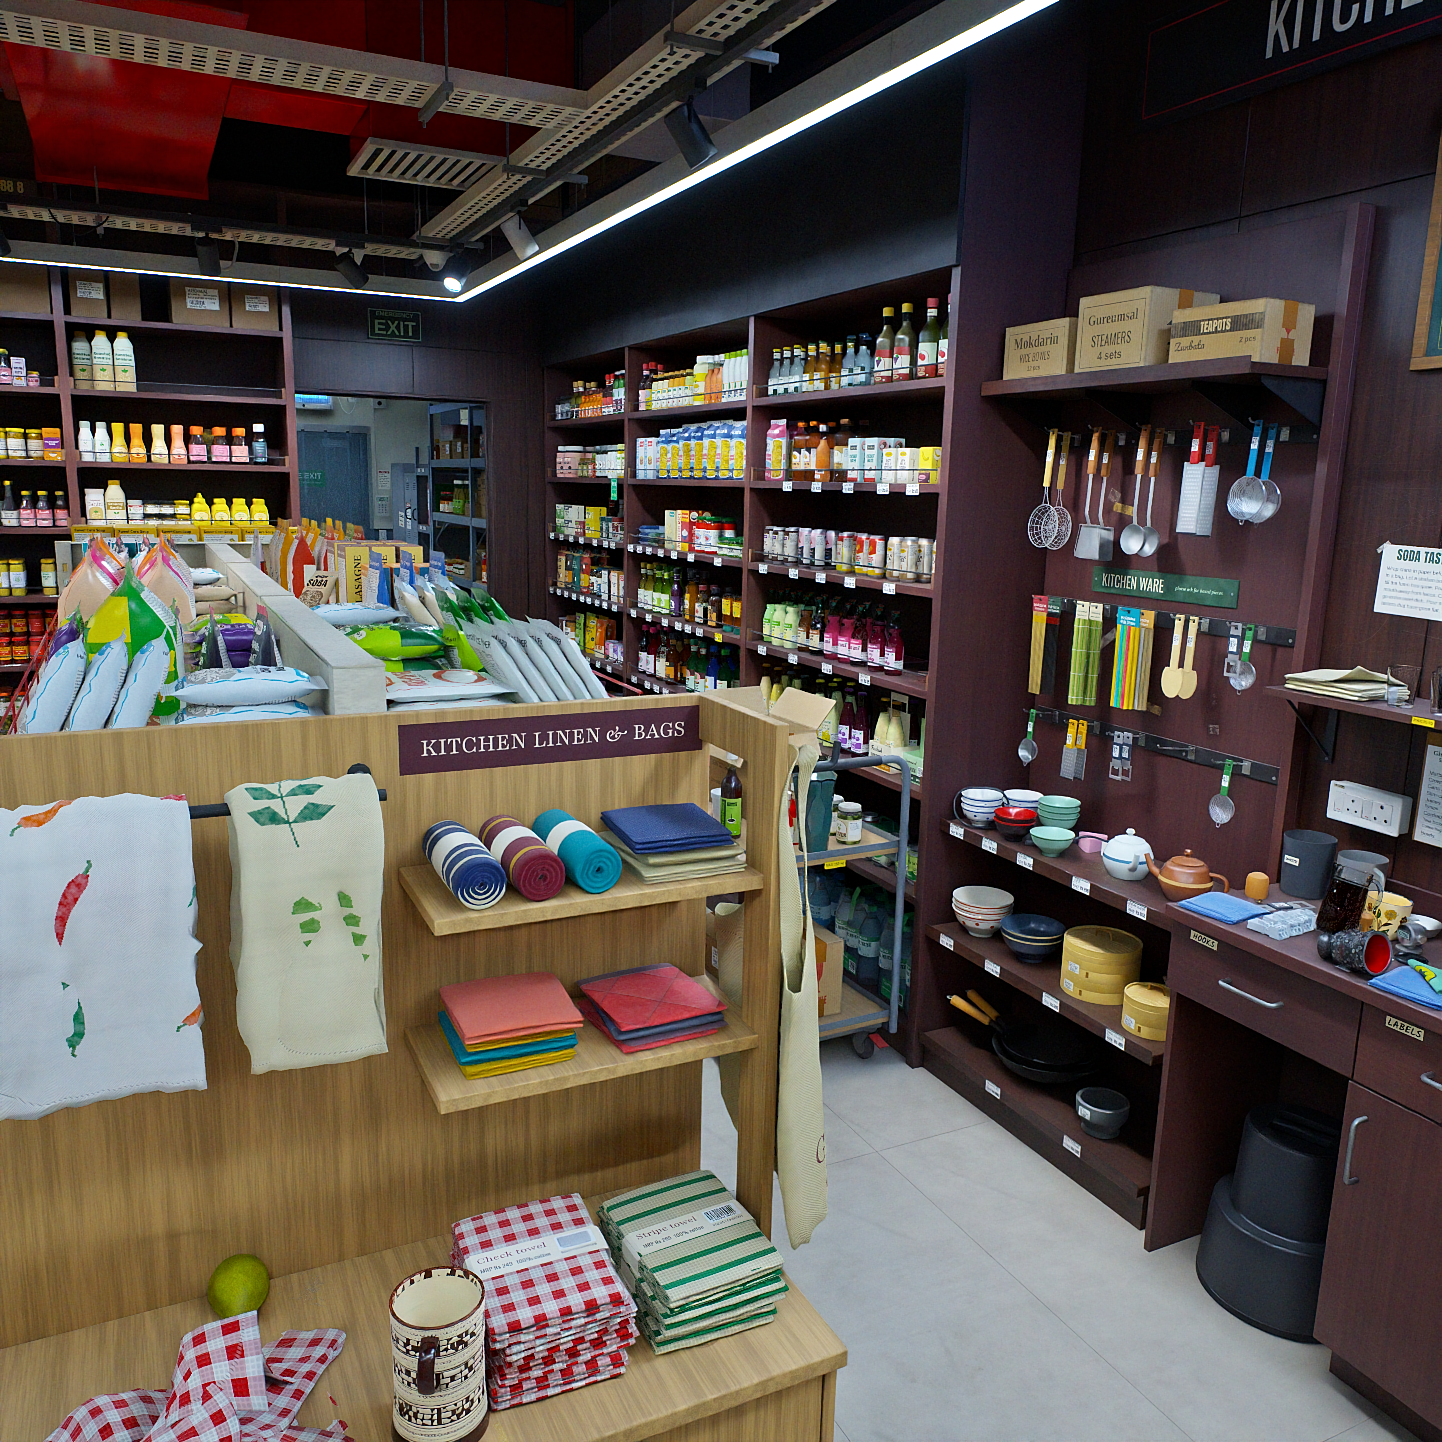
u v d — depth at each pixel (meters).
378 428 10.058
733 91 3.577
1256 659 2.881
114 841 1.160
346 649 1.535
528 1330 1.250
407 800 1.418
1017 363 3.239
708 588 5.642
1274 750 2.852
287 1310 1.400
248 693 1.392
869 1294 2.644
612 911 1.570
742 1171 1.545
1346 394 2.617
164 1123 1.363
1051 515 3.416
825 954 3.583
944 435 3.316
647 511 5.530
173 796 1.200
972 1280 2.699
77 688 1.324
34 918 1.124
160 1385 1.280
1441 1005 2.109
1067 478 3.420
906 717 3.771
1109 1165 2.940
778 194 4.011
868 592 4.407
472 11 3.754
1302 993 2.360
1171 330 2.763
